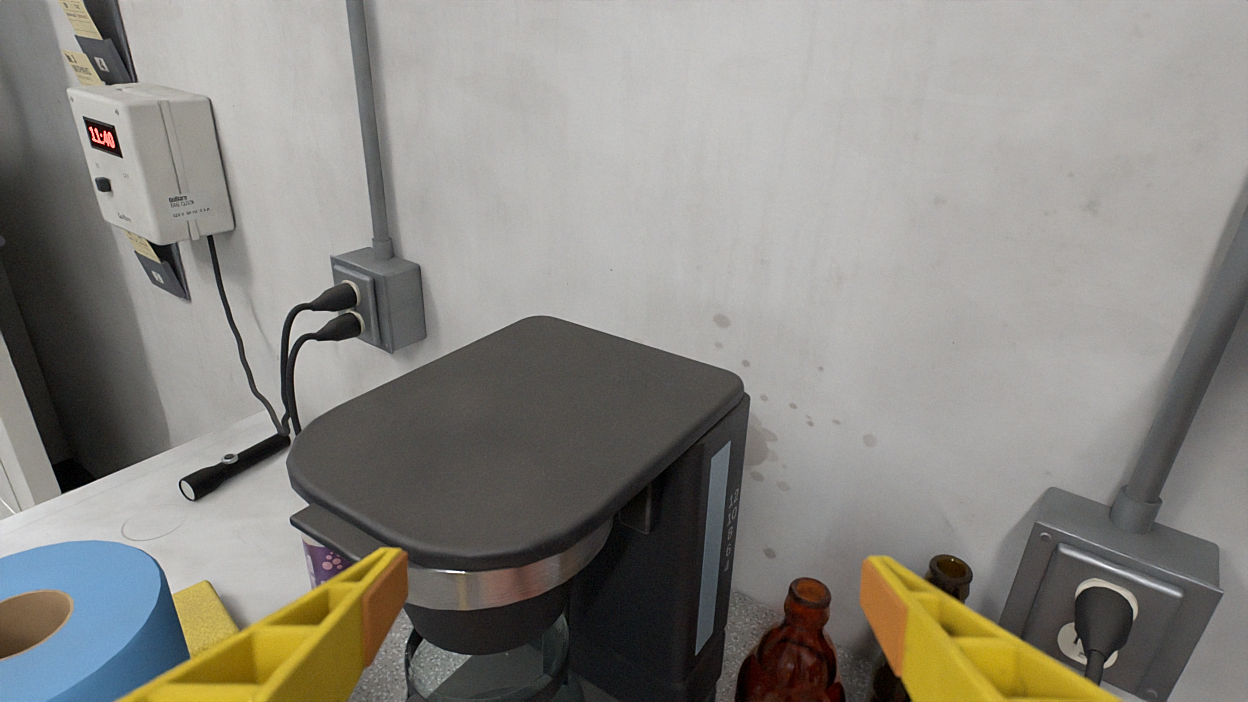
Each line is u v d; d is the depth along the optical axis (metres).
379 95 0.837
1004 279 0.512
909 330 0.564
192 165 1.058
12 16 1.370
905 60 0.502
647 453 0.399
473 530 0.339
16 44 1.405
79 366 1.880
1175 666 0.478
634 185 0.670
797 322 0.619
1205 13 0.406
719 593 0.541
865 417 0.611
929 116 0.505
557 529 0.341
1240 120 0.412
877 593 0.127
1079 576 0.484
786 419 0.659
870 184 0.544
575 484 0.373
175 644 0.370
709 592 0.520
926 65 0.495
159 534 0.899
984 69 0.476
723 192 0.618
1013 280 0.509
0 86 1.530
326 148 0.932
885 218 0.546
